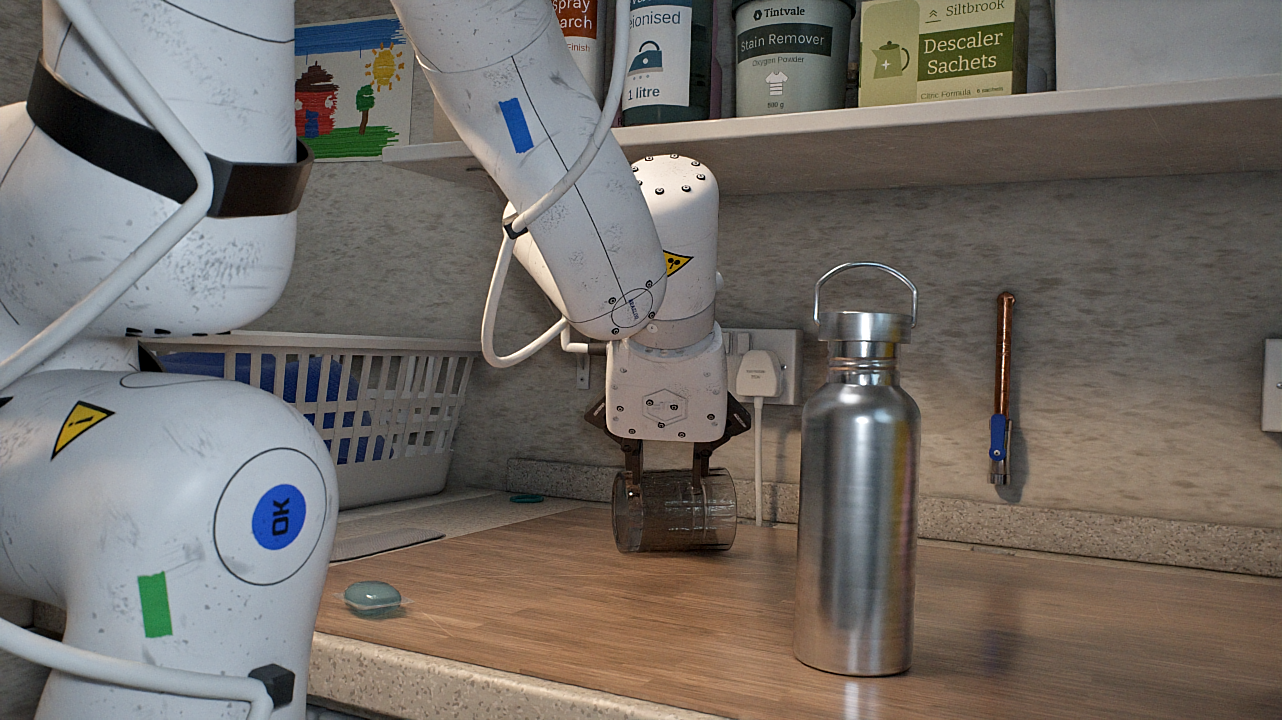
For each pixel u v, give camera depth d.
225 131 0.347
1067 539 1.024
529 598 0.760
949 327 1.092
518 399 1.348
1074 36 0.771
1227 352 0.973
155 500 0.328
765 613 0.738
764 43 0.903
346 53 1.492
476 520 1.114
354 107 1.484
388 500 1.214
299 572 0.367
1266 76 0.702
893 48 0.870
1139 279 1.008
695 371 0.801
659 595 0.783
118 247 0.337
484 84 0.566
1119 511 1.014
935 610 0.764
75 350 0.419
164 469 0.331
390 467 1.202
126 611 0.329
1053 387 1.044
